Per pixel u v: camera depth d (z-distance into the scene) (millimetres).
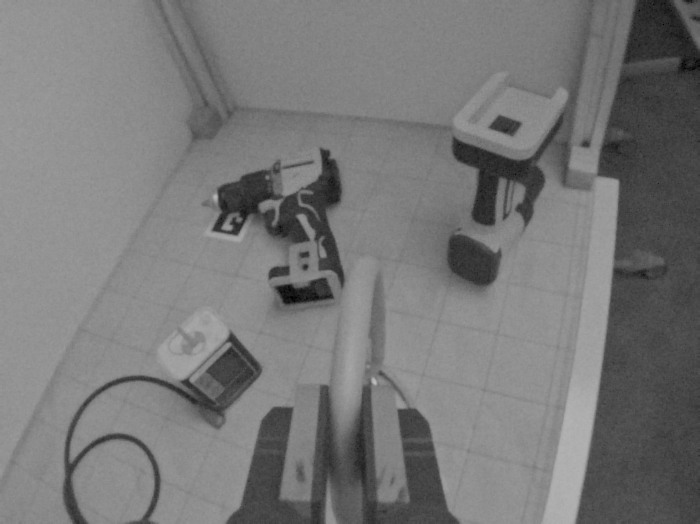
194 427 557
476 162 453
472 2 546
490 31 570
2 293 538
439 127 726
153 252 705
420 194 668
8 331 553
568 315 543
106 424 578
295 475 85
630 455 1192
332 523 478
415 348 559
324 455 95
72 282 638
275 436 100
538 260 585
